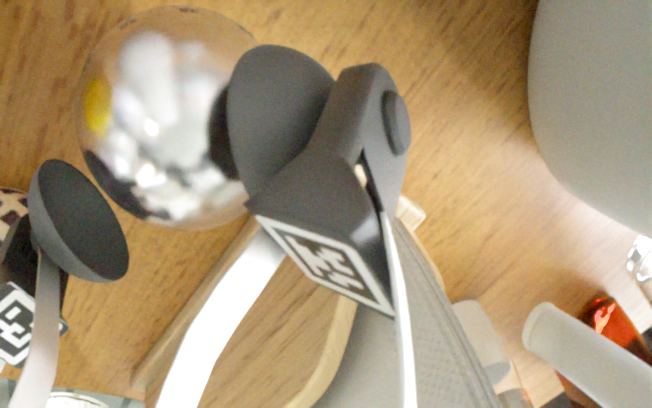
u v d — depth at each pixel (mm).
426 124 127
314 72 64
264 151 66
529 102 100
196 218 92
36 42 124
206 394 180
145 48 81
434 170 141
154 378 243
